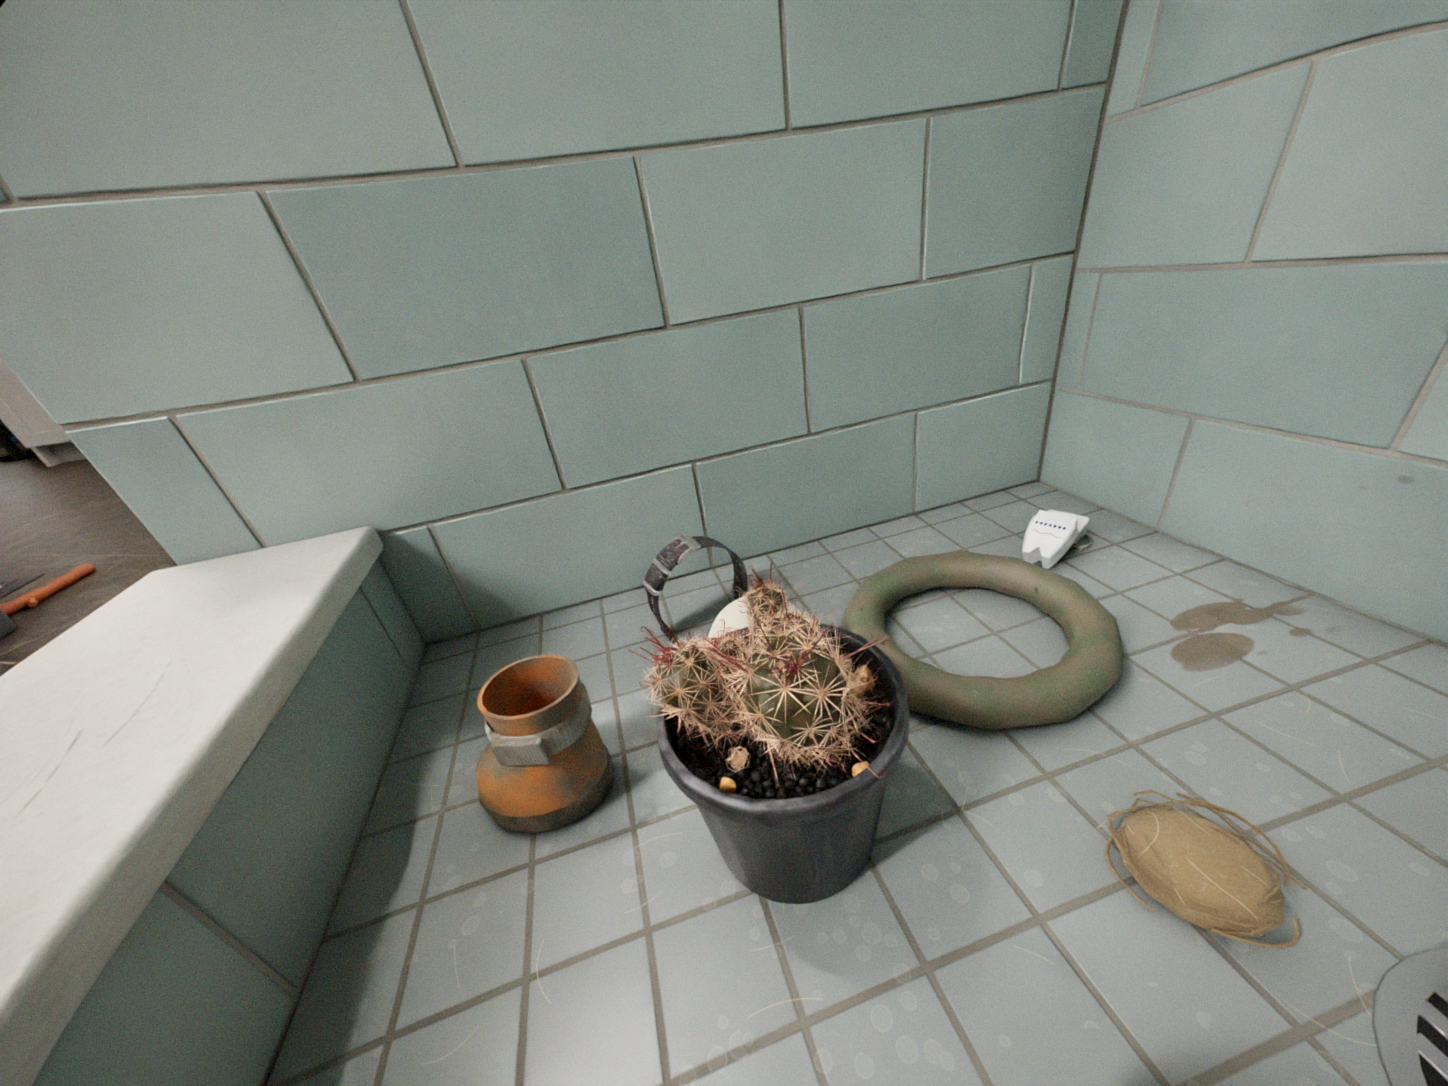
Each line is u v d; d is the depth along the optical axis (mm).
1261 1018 183
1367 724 269
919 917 219
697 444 423
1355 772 249
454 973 225
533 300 348
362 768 305
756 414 425
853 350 423
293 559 343
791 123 345
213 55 270
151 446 329
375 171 301
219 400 327
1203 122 344
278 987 219
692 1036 196
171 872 189
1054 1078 176
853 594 381
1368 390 304
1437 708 272
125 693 240
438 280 329
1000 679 287
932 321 431
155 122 274
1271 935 202
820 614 401
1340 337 309
